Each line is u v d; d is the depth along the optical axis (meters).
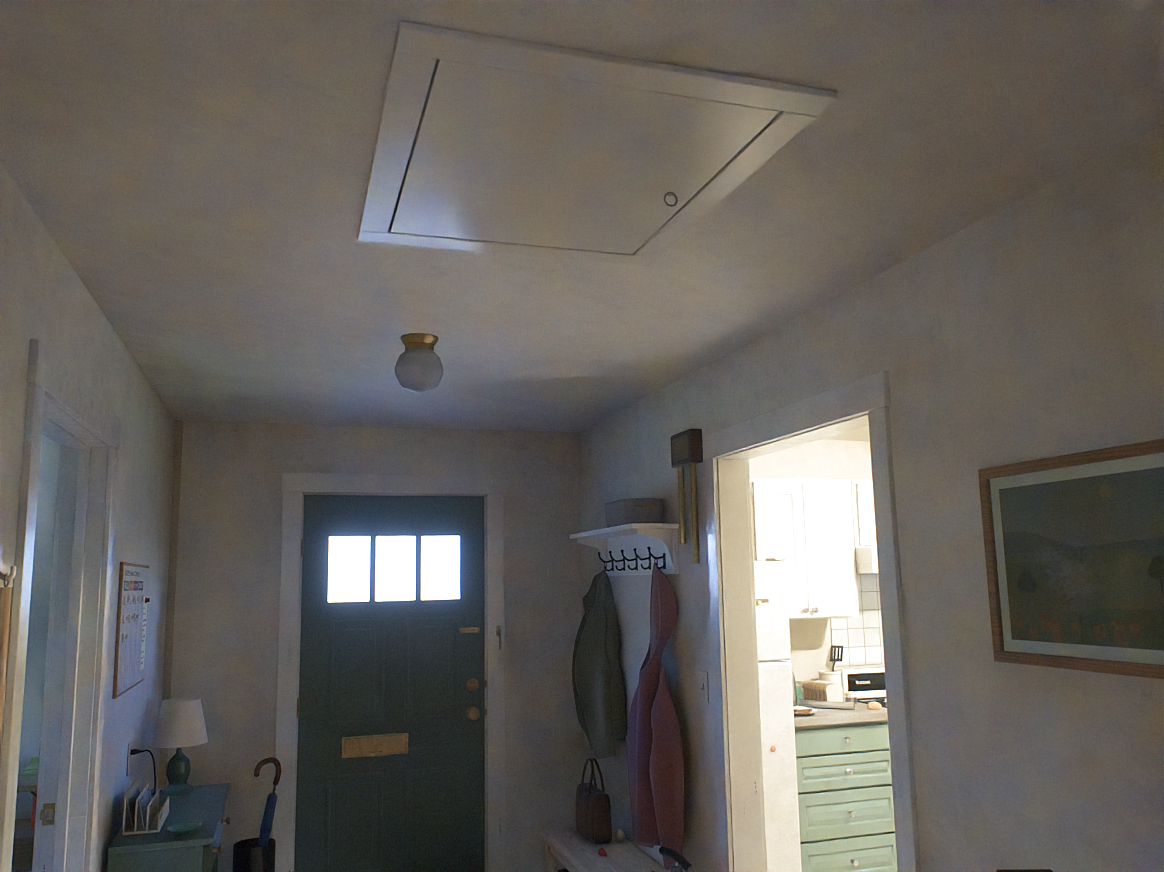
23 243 1.914
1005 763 2.021
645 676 3.706
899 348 2.415
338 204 1.981
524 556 4.904
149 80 1.483
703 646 3.500
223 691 4.369
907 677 2.345
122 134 1.658
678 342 3.197
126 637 3.156
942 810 2.209
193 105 1.563
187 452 4.476
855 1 1.315
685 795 3.618
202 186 1.879
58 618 2.748
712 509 3.419
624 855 3.903
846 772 4.621
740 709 3.309
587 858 3.871
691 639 3.605
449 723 4.665
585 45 1.410
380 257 2.308
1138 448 1.694
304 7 1.304
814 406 2.764
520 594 4.868
